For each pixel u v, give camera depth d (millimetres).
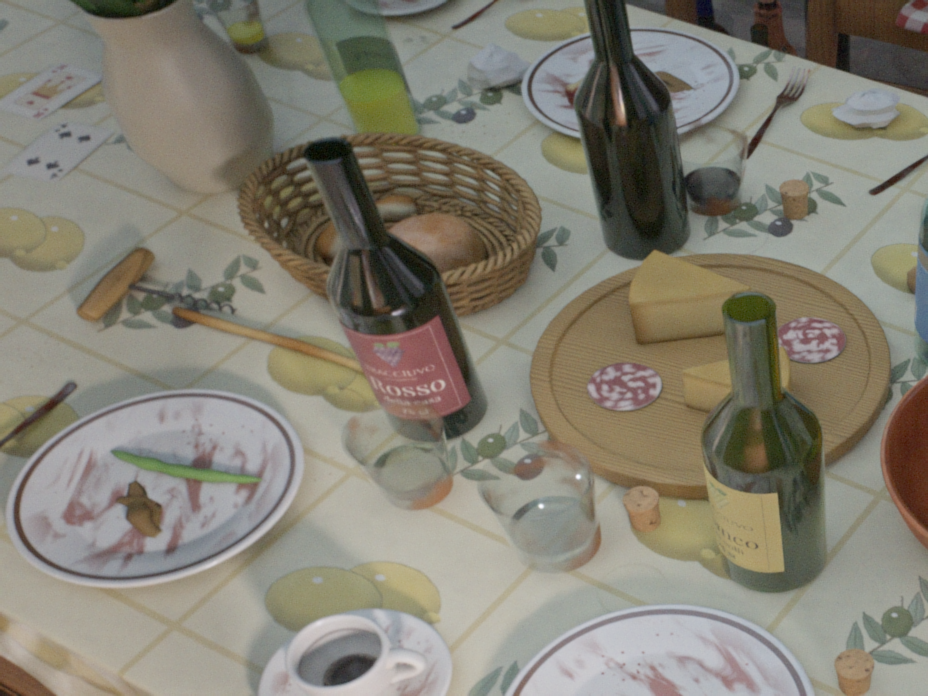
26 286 1211
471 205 1266
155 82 1178
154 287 1211
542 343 1138
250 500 1050
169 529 1035
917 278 1090
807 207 1275
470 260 1188
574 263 1235
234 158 1252
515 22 1475
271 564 1024
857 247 1252
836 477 1080
